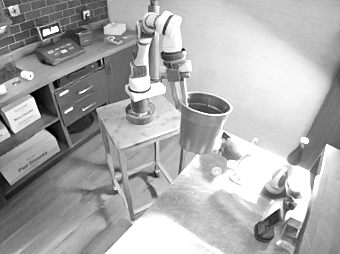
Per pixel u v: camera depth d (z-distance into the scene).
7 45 1.720
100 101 2.187
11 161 1.748
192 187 0.919
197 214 0.827
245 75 1.870
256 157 1.047
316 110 1.625
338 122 1.510
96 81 2.034
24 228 1.594
